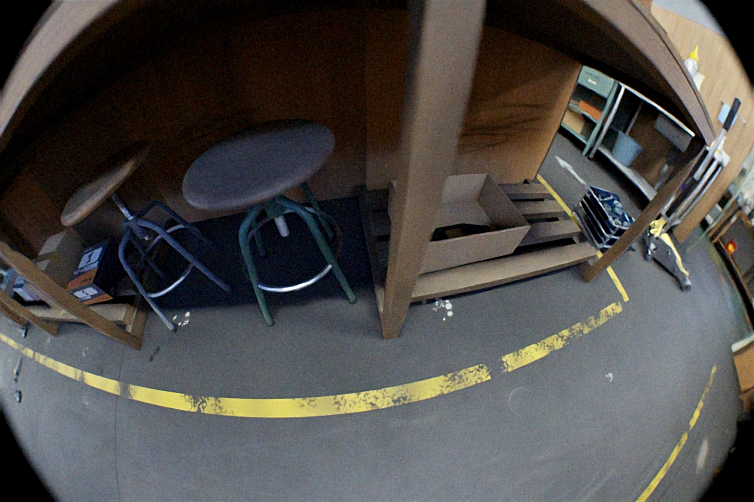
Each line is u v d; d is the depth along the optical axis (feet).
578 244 2.360
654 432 0.946
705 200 1.966
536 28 1.309
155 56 1.047
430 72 0.426
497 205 2.341
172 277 2.302
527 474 1.164
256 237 2.166
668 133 2.218
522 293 2.311
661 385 1.288
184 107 1.669
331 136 1.301
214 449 1.255
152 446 1.075
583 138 5.058
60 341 1.299
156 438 1.145
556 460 1.184
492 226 2.460
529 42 1.650
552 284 2.376
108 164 1.052
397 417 1.600
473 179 2.416
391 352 1.952
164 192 2.358
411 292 1.292
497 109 2.391
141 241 2.255
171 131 1.804
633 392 1.382
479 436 1.458
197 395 1.534
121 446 0.917
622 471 0.836
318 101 2.082
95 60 0.396
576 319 2.072
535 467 1.190
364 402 1.675
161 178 2.189
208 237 2.723
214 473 1.109
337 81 1.949
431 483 1.233
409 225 0.838
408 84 0.525
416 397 1.703
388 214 2.539
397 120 2.415
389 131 2.515
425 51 0.387
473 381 1.768
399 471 1.311
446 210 2.590
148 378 1.505
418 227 0.856
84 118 1.066
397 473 1.300
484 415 1.571
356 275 2.438
